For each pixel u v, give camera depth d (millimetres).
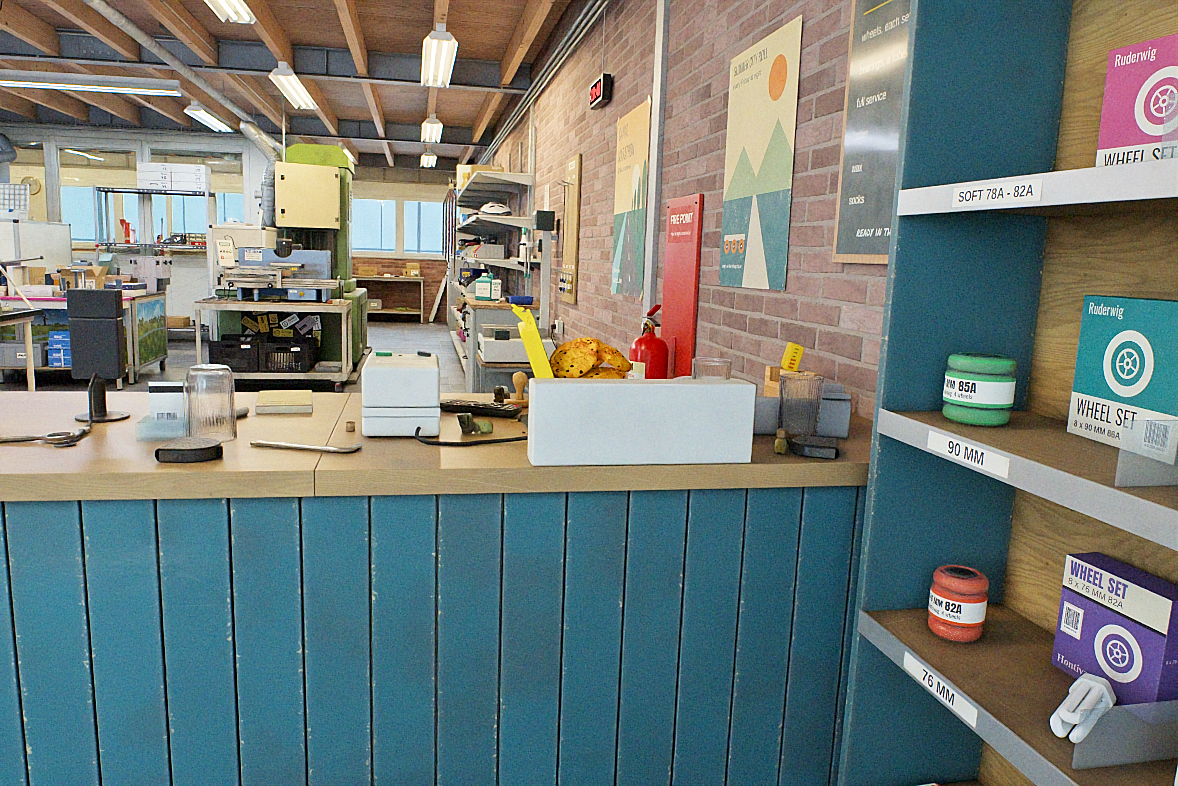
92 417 1451
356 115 10353
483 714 1366
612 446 1299
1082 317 1106
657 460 1317
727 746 1468
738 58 2520
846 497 1432
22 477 1133
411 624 1316
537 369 1462
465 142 11111
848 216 1840
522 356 5608
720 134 2692
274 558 1256
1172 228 1040
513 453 1359
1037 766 916
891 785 1366
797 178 2135
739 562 1411
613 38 4170
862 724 1334
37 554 1188
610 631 1386
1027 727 978
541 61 6661
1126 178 804
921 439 1138
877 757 1351
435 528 1298
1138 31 1089
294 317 7636
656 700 1424
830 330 1968
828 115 1979
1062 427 1166
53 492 1144
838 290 1926
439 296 14826
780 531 1418
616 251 4078
